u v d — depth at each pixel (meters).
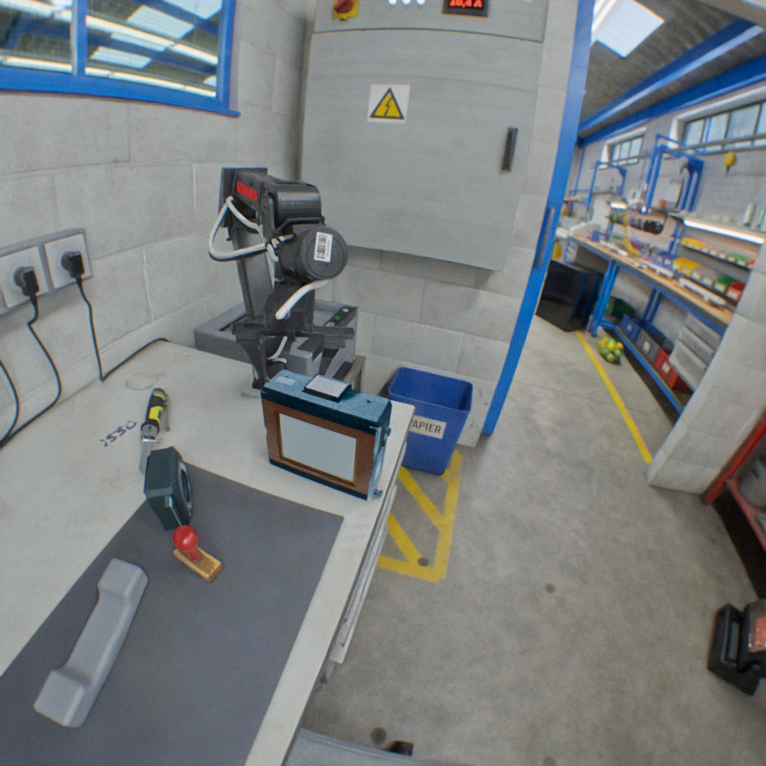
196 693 0.221
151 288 0.748
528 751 0.562
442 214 1.028
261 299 0.587
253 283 0.580
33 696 0.163
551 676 0.747
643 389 2.393
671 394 2.001
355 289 1.448
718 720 0.502
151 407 0.542
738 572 0.953
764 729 0.429
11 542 0.289
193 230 0.834
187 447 0.510
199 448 0.513
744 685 0.539
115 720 0.176
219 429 0.558
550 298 3.385
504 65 0.743
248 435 0.556
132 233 0.644
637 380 2.523
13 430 0.446
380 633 0.883
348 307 1.136
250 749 0.188
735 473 1.269
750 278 0.945
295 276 0.401
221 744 0.187
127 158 0.559
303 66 1.028
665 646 0.762
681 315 2.516
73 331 0.557
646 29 1.796
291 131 1.125
